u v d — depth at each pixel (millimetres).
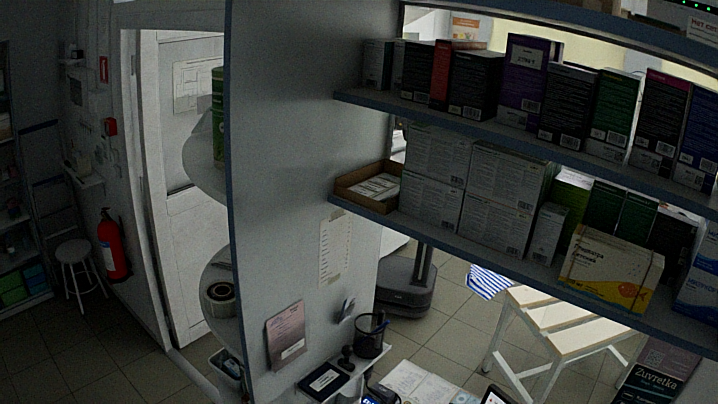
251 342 832
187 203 2338
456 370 2654
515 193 676
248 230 737
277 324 875
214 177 786
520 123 658
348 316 1111
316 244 905
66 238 3089
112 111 1964
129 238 2301
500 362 2465
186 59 2184
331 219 917
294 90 718
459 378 2588
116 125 1980
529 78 628
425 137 757
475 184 717
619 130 546
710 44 432
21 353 2165
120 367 2332
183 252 2430
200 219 2472
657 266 528
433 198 778
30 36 2304
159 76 2088
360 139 910
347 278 1046
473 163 708
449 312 3199
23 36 2253
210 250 2608
